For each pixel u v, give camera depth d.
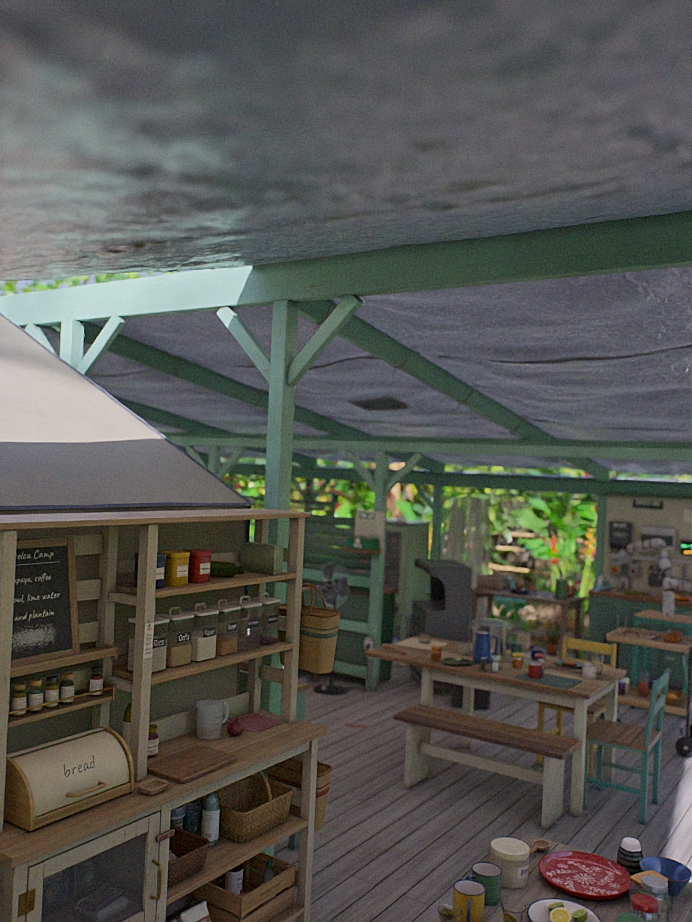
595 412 5.640
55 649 2.693
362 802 4.927
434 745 5.201
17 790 2.412
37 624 2.649
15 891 2.275
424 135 0.797
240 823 3.182
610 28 0.521
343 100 0.598
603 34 0.534
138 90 0.505
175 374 5.999
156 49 0.431
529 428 6.680
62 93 0.509
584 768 4.982
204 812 3.167
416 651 5.748
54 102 0.528
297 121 0.645
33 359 4.305
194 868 2.929
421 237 2.814
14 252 1.780
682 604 7.585
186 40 0.426
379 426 7.521
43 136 0.638
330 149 0.830
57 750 2.572
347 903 3.776
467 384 5.689
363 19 0.435
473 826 4.662
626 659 7.863
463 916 2.182
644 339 4.068
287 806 3.404
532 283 3.613
